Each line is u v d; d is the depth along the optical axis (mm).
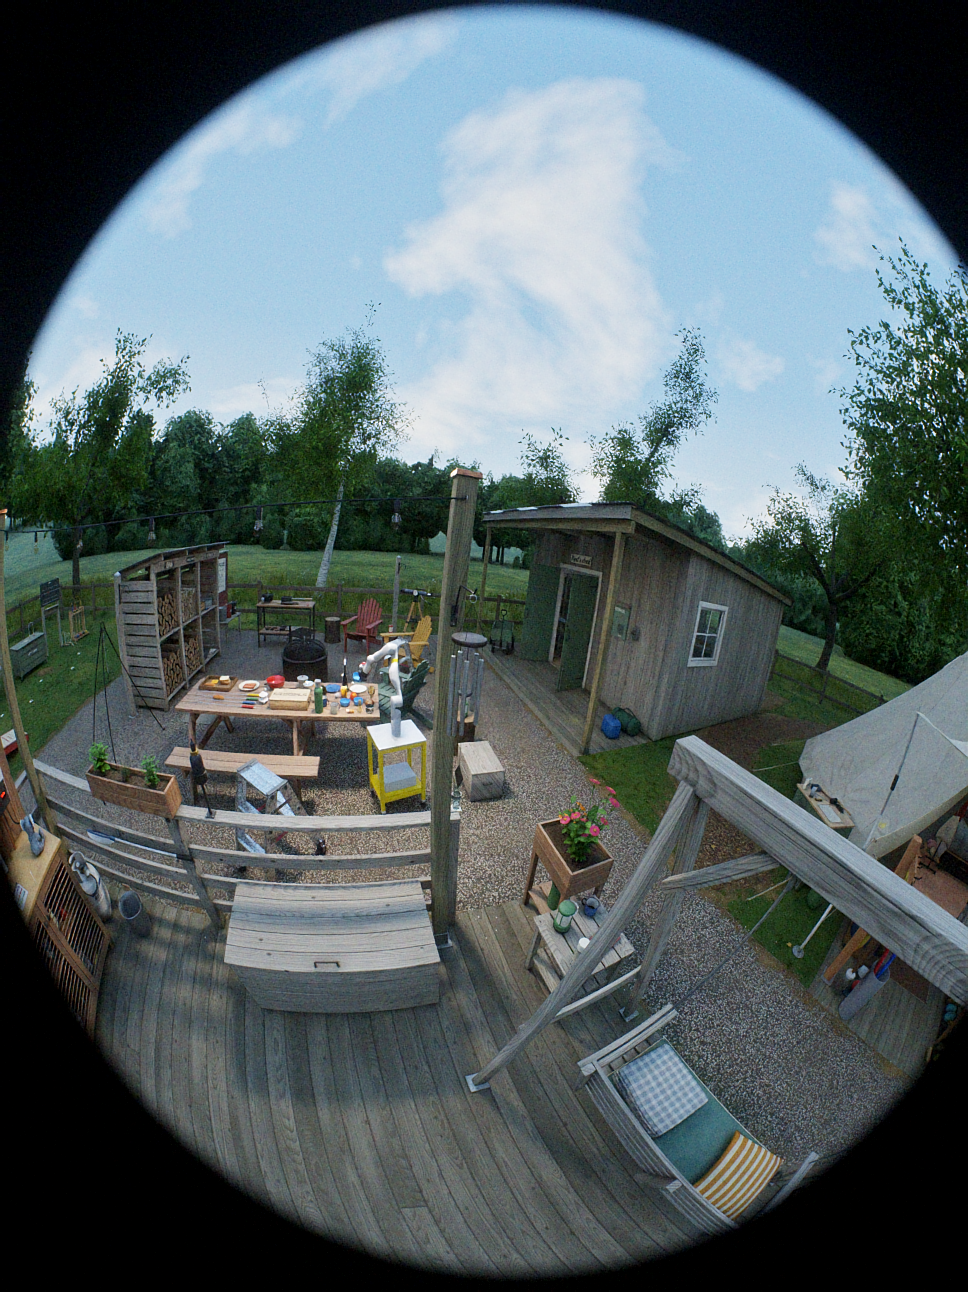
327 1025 1075
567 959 1439
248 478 37604
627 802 3672
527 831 3100
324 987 1079
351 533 36793
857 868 349
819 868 427
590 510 4426
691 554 4575
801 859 472
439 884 1706
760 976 1493
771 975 1465
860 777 2530
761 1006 1251
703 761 759
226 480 34576
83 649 3000
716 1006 1375
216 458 33878
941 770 1425
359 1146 456
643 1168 343
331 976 1080
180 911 1148
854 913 318
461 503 1292
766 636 6290
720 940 1907
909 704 2488
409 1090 876
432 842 1650
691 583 4708
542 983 1680
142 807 921
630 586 5809
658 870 811
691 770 791
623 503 3816
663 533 4060
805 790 2589
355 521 37794
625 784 4032
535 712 5657
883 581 20428
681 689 5207
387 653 2943
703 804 817
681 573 4756
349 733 4057
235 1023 759
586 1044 1268
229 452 34371
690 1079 676
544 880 2555
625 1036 905
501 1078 1047
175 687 3372
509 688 6456
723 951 1802
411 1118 718
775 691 8948
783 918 1951
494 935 2003
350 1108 655
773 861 550
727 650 5611
